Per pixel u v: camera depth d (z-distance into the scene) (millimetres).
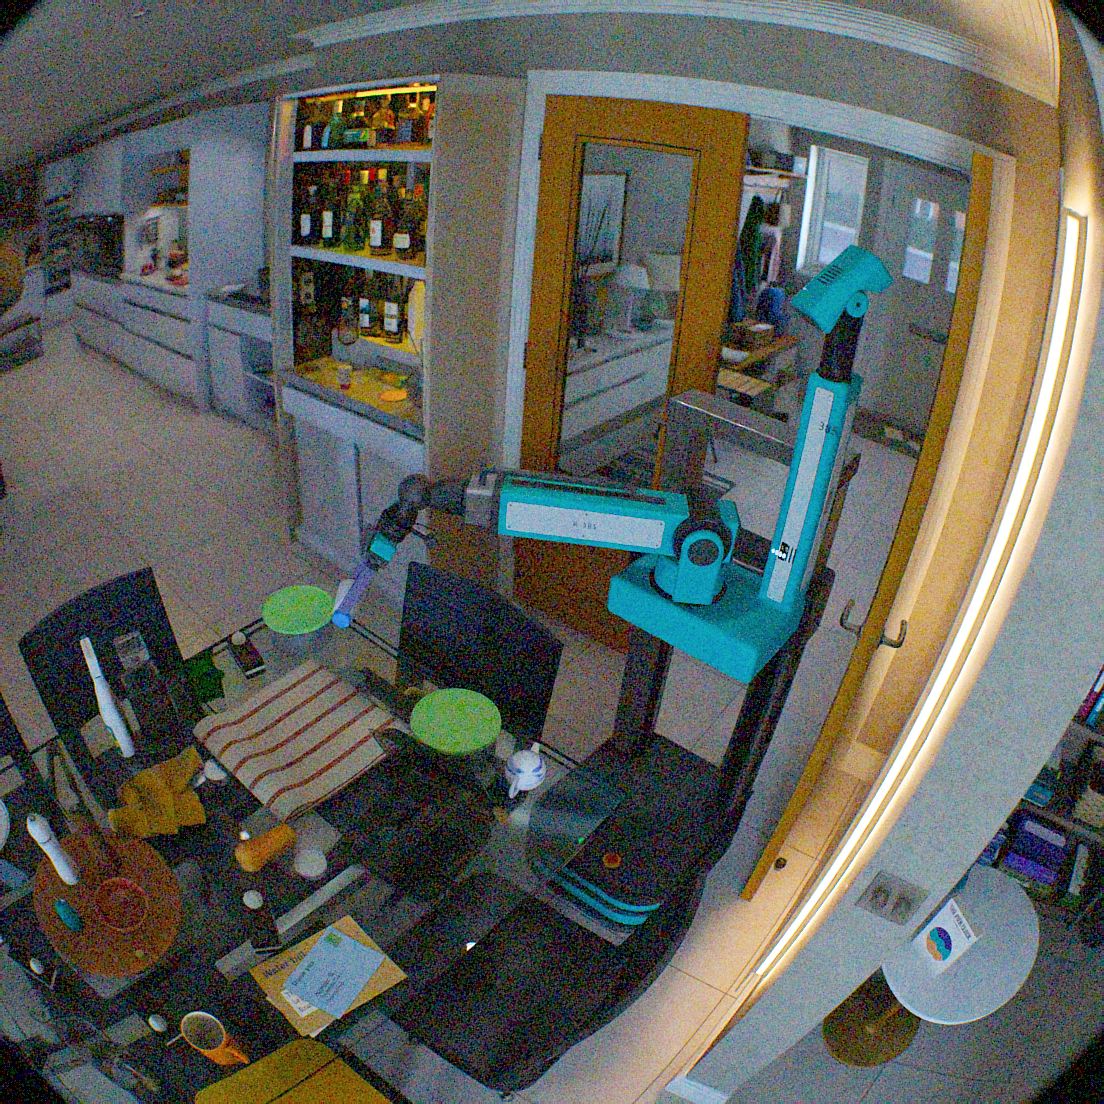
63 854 978
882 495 4361
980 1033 1385
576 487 1444
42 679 1457
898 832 759
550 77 2081
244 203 4218
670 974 1765
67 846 1067
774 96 1689
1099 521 498
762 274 5326
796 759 2504
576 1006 1266
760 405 5030
